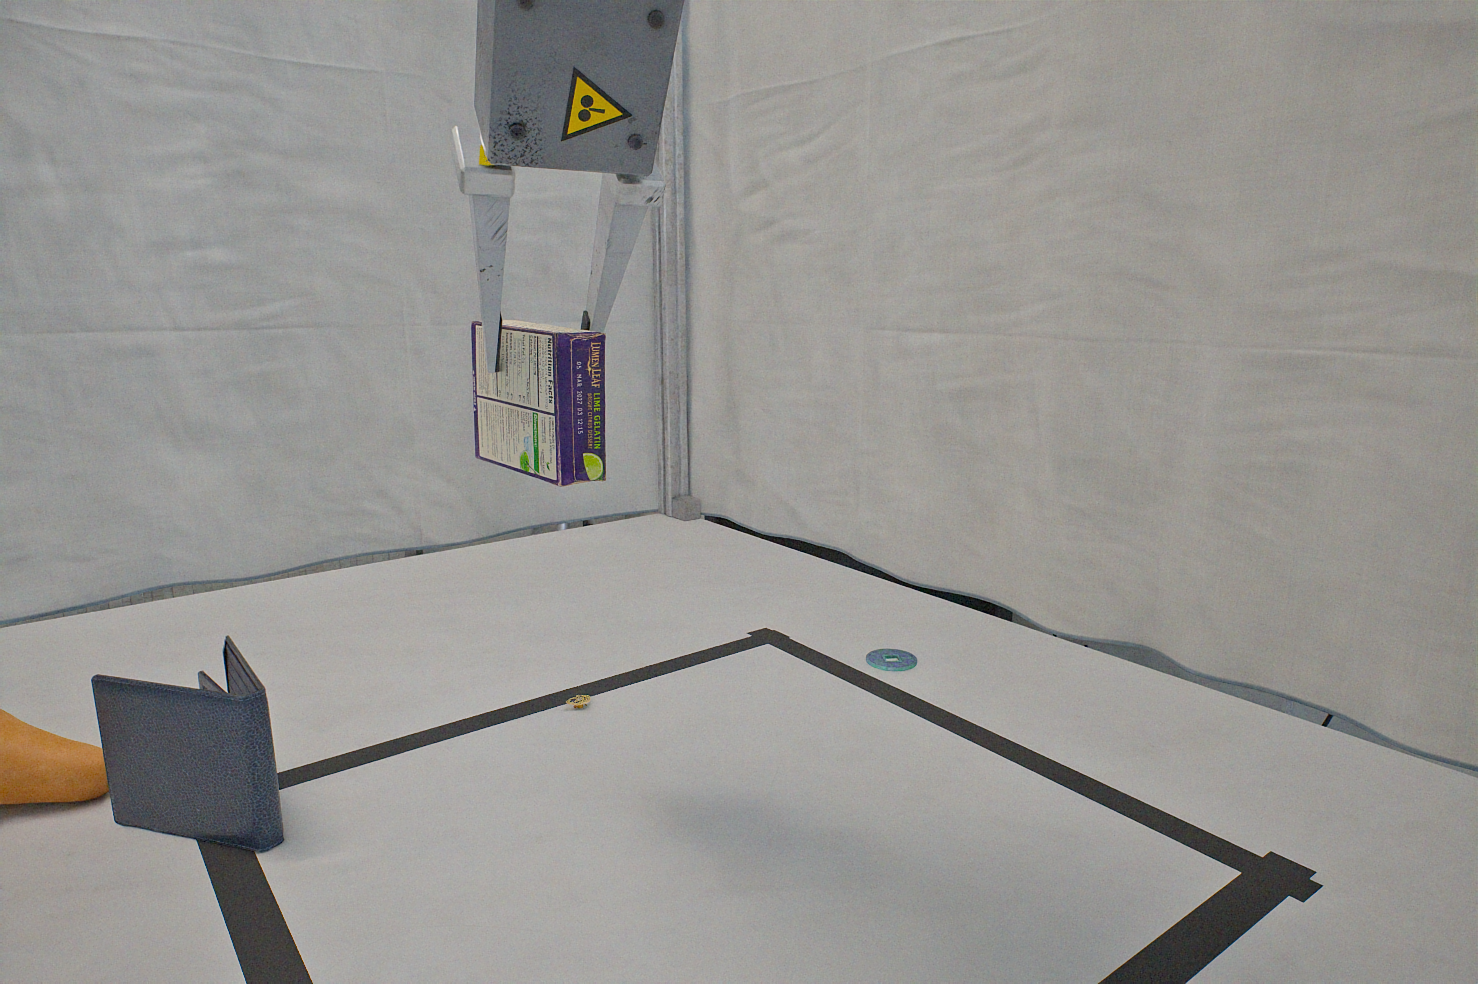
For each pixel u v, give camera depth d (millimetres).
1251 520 685
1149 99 701
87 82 829
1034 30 774
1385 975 417
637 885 475
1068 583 798
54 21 808
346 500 1026
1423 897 470
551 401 430
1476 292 555
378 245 987
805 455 1085
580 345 427
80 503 870
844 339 1007
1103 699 688
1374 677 633
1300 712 1196
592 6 326
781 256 1053
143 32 835
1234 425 681
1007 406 848
